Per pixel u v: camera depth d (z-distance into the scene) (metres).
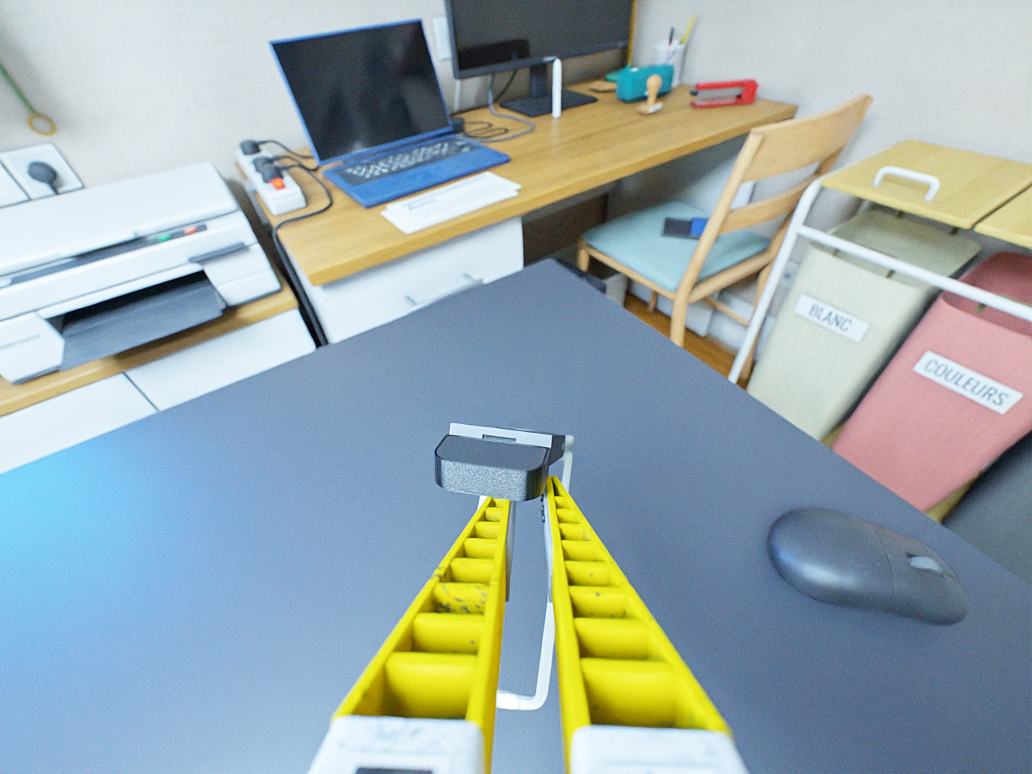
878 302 0.838
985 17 0.797
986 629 0.276
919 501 0.936
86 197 0.830
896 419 0.901
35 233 0.725
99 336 0.698
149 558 0.342
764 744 0.244
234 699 0.273
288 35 0.952
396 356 0.496
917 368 0.826
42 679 0.287
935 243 0.940
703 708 0.060
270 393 0.465
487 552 0.110
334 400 0.452
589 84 1.347
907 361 0.840
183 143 0.954
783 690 0.260
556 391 0.443
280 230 0.743
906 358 0.840
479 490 0.135
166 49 0.863
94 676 0.287
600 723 0.068
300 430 0.426
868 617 0.285
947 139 0.903
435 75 0.971
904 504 0.337
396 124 0.955
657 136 0.970
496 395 0.444
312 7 0.949
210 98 0.938
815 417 1.053
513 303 0.555
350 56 0.874
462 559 0.101
